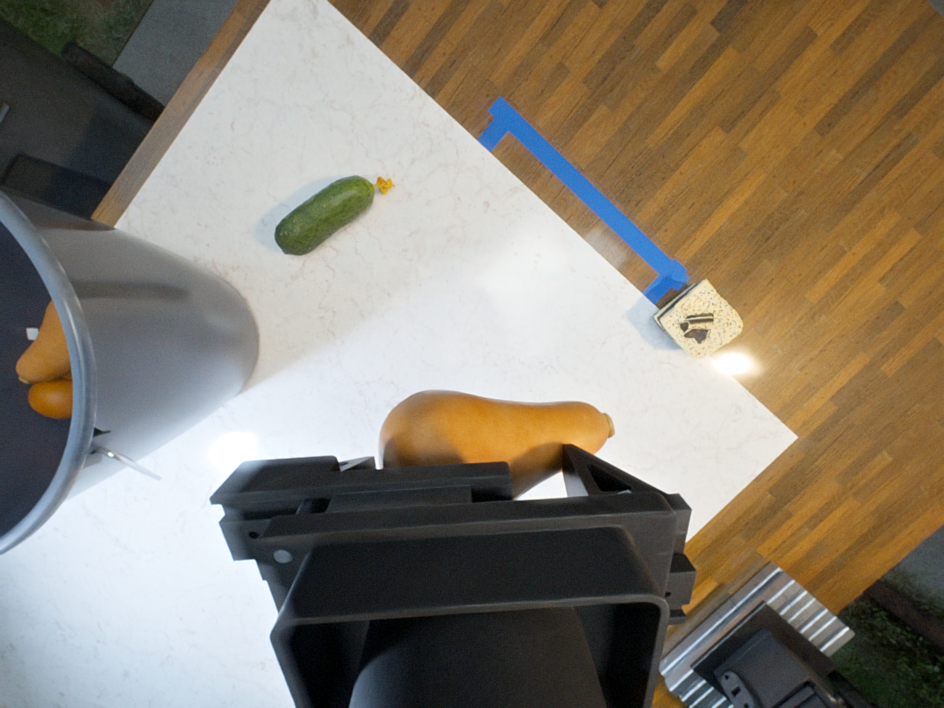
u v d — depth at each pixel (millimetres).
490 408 161
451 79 465
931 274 480
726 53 453
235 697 591
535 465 159
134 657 586
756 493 524
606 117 466
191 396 369
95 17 1224
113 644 584
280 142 479
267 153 482
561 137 470
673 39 452
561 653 74
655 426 514
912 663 1291
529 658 70
